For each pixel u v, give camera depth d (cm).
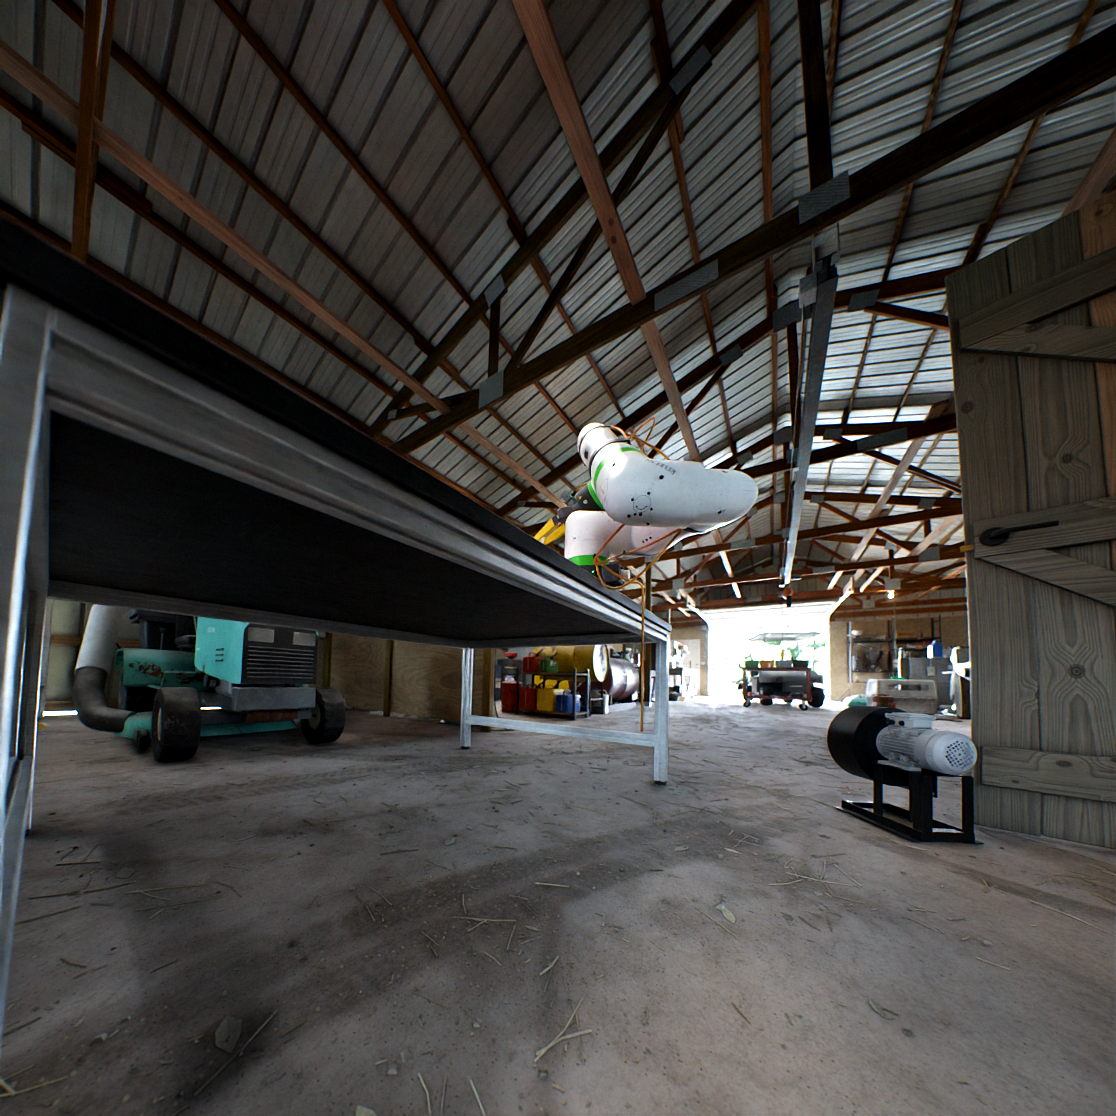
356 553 70.0
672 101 217.5
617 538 104.8
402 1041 43.9
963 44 203.3
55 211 219.8
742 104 244.0
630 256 199.4
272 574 86.1
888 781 120.6
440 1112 36.3
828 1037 44.9
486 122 229.6
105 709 197.2
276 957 56.4
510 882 81.8
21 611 90.0
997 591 113.6
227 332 305.8
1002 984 52.5
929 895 76.5
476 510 54.7
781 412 555.3
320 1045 42.8
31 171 203.4
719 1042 44.5
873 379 450.9
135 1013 45.1
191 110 198.8
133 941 57.6
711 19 207.8
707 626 1282.5
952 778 177.7
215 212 238.9
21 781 70.3
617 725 381.7
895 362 418.7
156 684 225.5
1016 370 111.9
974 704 116.1
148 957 54.5
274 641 186.8
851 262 334.4
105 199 220.9
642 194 280.9
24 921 59.8
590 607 92.6
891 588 822.8
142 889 71.7
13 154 196.1
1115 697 96.1
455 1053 42.7
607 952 60.4
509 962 57.8
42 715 292.1
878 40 211.6
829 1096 38.0
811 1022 47.1
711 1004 50.1
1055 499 105.4
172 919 63.5
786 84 238.5
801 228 173.8
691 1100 37.9
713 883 82.3
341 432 36.9
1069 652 102.4
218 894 71.9
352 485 40.3
